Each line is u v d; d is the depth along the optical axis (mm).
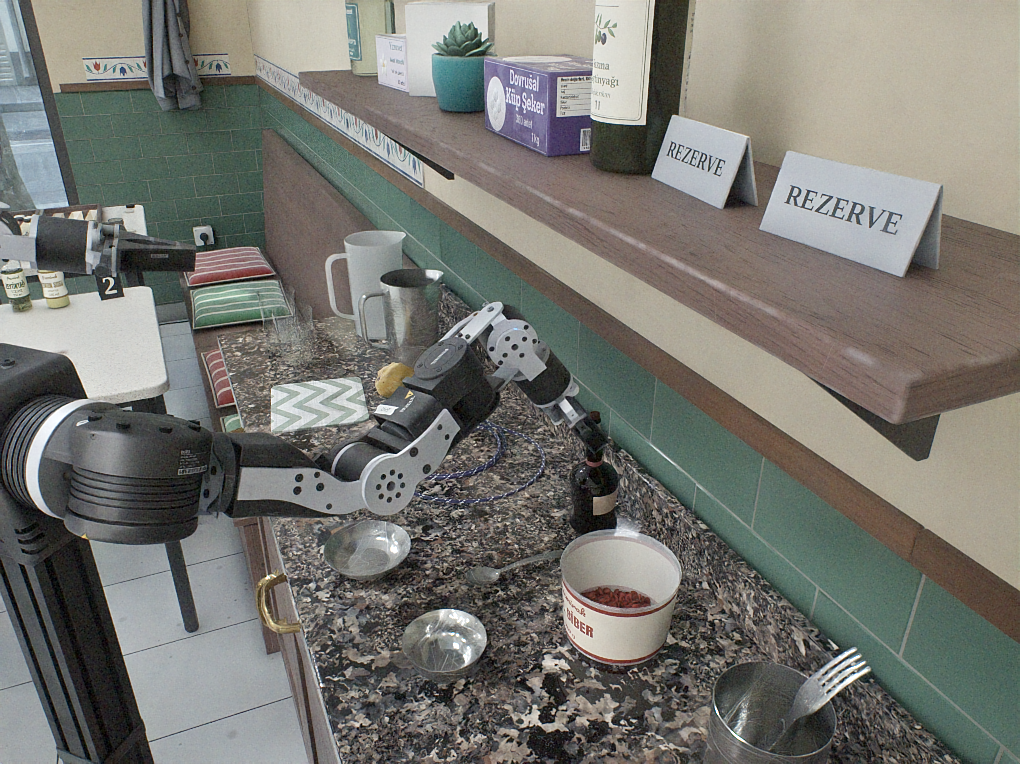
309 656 848
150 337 1973
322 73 1417
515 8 1158
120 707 859
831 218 487
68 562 762
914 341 369
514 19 1168
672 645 852
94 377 1775
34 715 1867
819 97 672
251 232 3998
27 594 750
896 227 451
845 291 428
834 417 724
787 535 813
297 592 926
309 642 857
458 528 1034
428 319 1419
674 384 939
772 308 408
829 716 637
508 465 1168
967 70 549
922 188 440
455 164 786
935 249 454
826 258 479
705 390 884
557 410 922
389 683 807
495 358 862
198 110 3676
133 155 3646
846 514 720
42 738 1810
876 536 691
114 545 2427
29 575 734
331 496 739
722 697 680
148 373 1793
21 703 1898
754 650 846
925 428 606
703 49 797
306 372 1444
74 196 3689
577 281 1136
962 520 619
